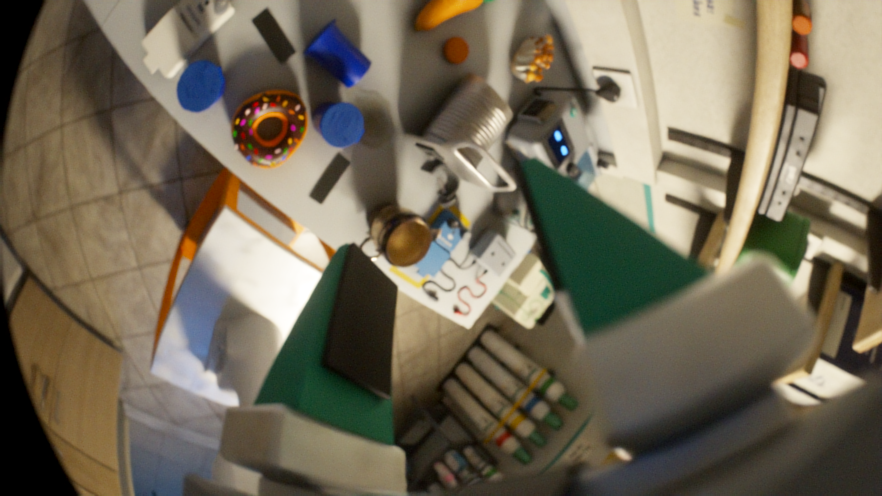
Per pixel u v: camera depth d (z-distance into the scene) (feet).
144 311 2.192
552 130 1.841
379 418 0.176
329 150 1.291
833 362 1.271
